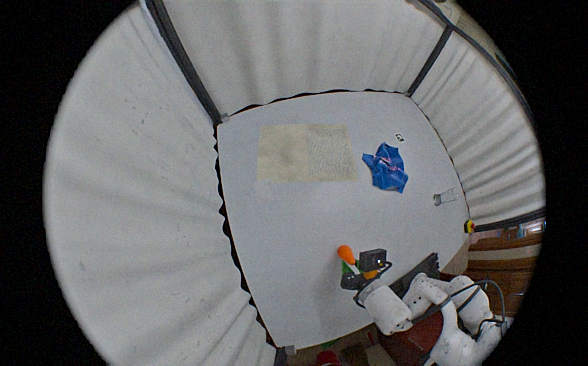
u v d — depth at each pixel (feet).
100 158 0.250
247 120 2.218
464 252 3.552
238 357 0.700
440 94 1.616
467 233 1.625
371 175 1.950
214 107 1.887
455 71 0.845
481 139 1.041
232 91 1.854
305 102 2.311
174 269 0.702
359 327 1.392
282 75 1.847
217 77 1.470
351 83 2.260
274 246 1.729
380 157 1.822
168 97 0.875
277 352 1.203
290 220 1.808
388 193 1.881
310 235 1.759
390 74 2.011
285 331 1.417
